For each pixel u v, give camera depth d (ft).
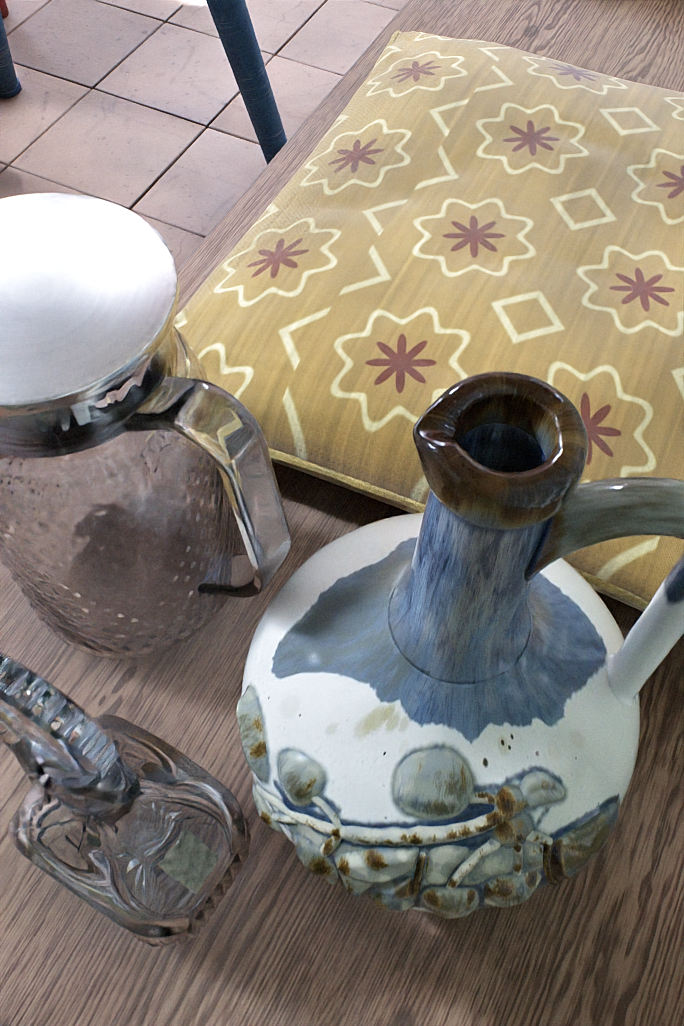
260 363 1.563
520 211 1.669
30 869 1.367
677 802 1.426
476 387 0.770
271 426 1.560
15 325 1.018
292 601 1.206
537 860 1.074
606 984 1.290
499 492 0.717
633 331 1.503
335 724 1.082
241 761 1.456
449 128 1.803
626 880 1.364
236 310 1.623
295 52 4.605
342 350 1.527
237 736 1.478
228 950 1.310
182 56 4.579
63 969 1.296
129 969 1.296
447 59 1.981
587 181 1.711
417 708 1.037
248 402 1.564
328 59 4.575
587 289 1.558
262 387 1.555
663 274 1.582
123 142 4.210
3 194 4.013
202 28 4.715
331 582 1.187
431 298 1.554
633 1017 1.268
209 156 4.163
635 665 1.061
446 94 1.863
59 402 0.972
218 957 1.305
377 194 1.724
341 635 1.117
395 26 2.575
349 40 4.666
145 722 1.490
